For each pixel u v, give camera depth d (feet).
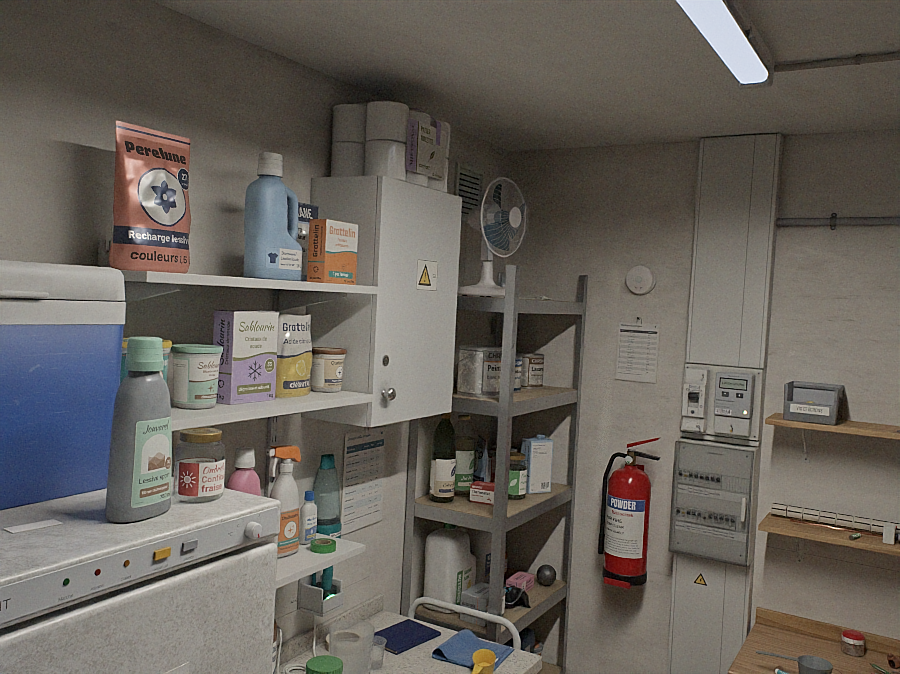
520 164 9.963
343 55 6.575
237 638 3.873
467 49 6.248
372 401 6.801
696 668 9.081
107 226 5.384
